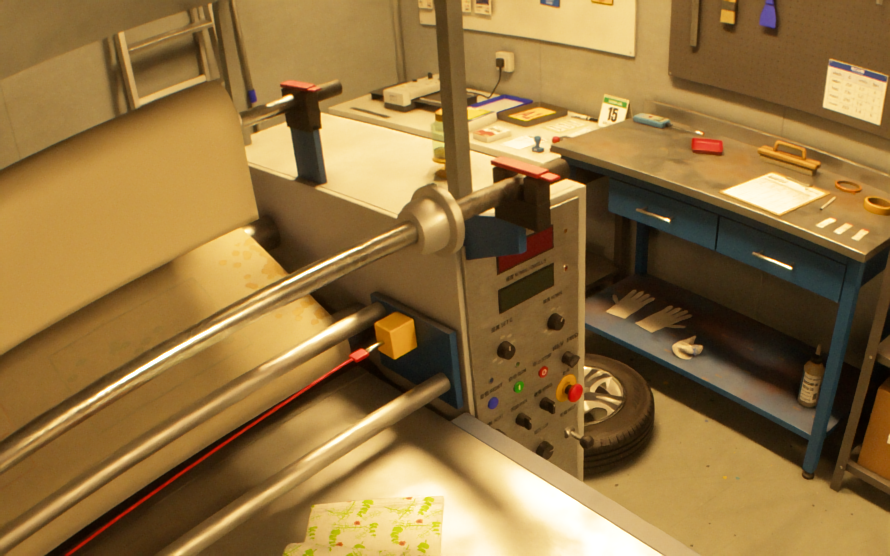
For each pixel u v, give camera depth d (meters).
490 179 1.393
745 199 2.286
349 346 1.482
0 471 0.684
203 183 1.173
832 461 2.819
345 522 1.257
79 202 1.019
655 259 3.350
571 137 2.668
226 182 1.206
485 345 1.393
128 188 1.072
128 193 1.076
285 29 3.054
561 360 1.587
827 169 2.516
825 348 3.018
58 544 1.187
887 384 2.419
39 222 0.982
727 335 3.035
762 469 2.783
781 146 2.582
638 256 3.295
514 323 1.421
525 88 3.236
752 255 2.378
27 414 1.204
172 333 1.361
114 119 1.041
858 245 2.112
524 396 1.555
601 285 3.634
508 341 1.435
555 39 2.946
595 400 2.782
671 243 3.239
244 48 2.917
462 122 1.146
